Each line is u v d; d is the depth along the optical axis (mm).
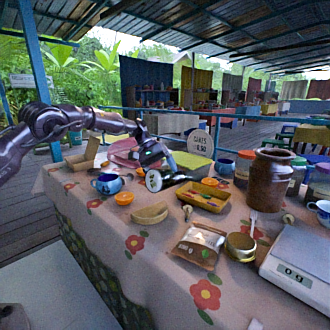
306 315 348
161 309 451
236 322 338
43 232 1686
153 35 4460
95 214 658
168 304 430
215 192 754
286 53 7690
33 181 2707
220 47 6164
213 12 3894
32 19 1490
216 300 375
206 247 472
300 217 629
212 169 1045
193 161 910
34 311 490
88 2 3199
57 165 1114
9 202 2170
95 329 451
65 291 540
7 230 1716
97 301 513
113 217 634
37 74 1599
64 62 9940
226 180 907
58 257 654
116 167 1080
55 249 688
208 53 6707
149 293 500
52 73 8169
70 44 4382
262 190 629
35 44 1541
